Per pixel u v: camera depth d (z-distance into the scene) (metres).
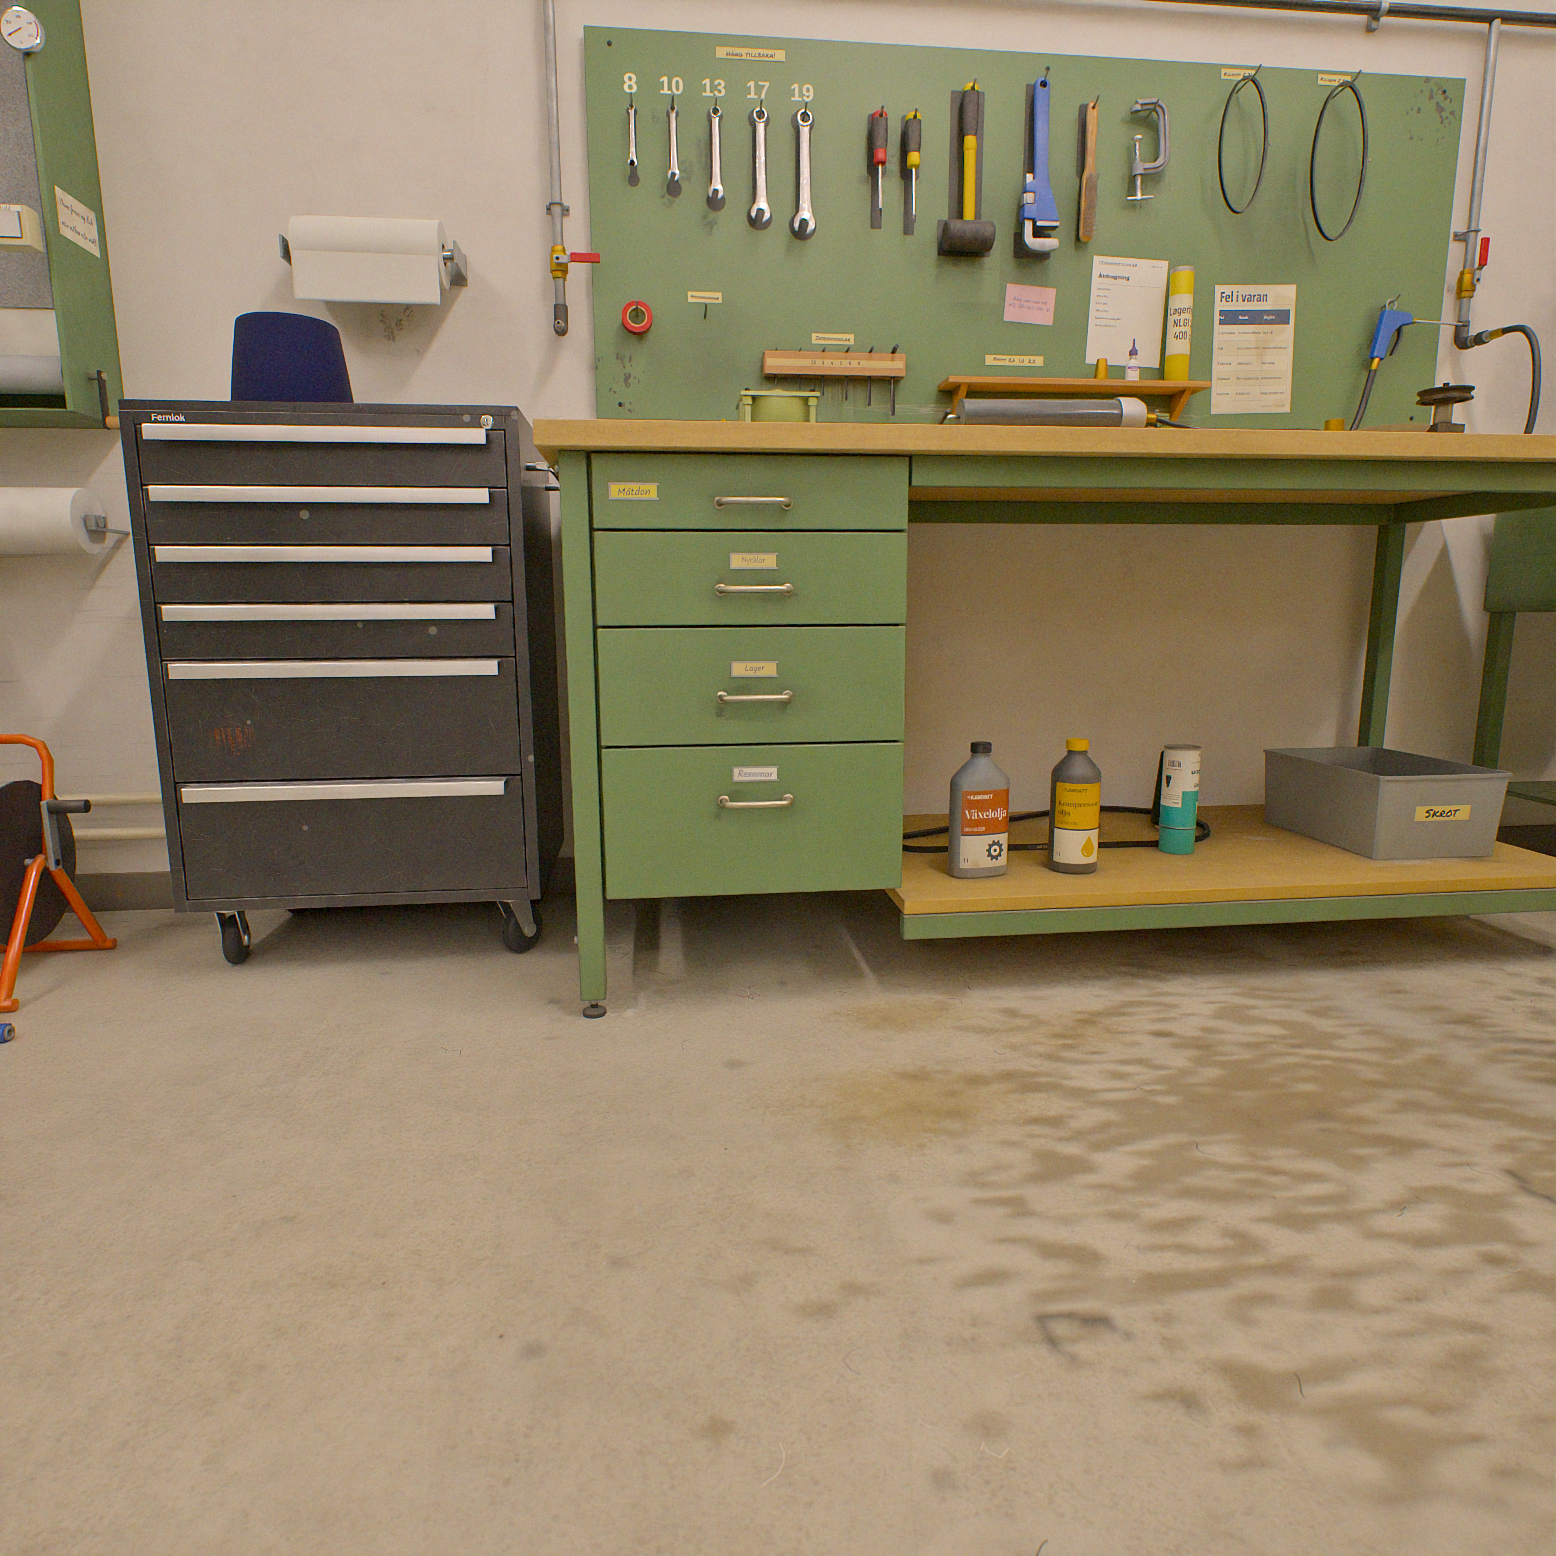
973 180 2.032
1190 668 2.333
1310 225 2.165
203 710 1.649
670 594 1.460
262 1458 0.754
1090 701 2.318
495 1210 1.063
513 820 1.740
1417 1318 0.895
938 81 2.028
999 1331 0.882
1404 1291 0.930
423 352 2.026
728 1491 0.724
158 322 1.961
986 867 1.723
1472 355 2.283
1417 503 2.172
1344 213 2.170
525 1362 0.849
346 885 1.726
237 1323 0.897
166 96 1.897
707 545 1.454
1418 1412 0.791
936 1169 1.136
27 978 1.743
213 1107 1.287
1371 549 2.335
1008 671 2.283
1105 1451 0.756
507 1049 1.452
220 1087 1.341
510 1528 0.696
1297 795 2.041
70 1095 1.321
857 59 2.004
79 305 1.828
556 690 2.130
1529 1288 0.933
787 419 1.659
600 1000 1.631
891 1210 1.060
